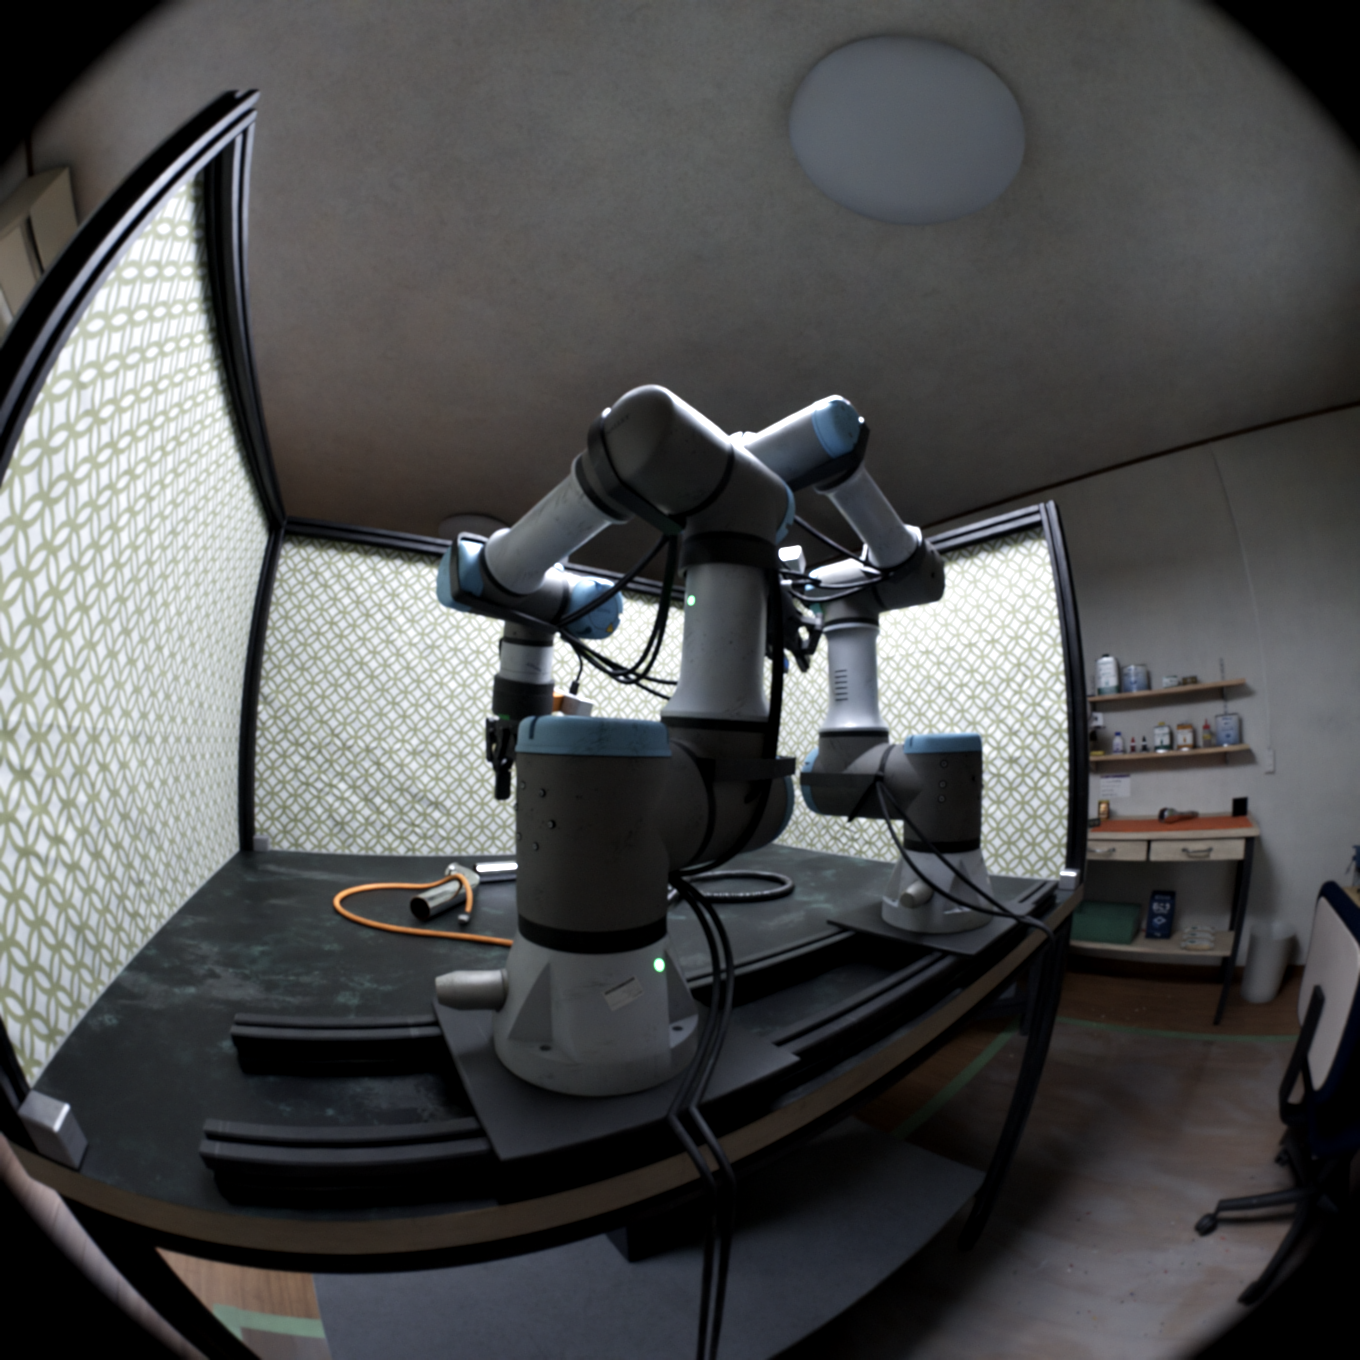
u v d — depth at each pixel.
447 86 0.529
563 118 0.684
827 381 1.680
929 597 0.554
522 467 2.316
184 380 0.272
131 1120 0.079
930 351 1.441
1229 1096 0.528
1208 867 1.353
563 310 1.346
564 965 0.240
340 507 2.539
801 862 0.996
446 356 1.494
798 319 1.381
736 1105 0.238
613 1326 0.306
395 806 0.876
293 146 0.531
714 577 0.378
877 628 0.620
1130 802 1.736
